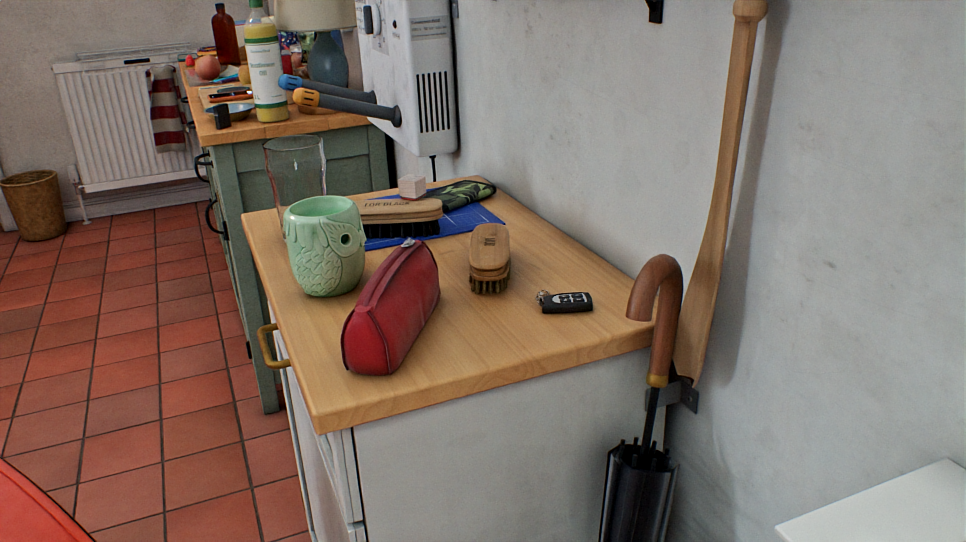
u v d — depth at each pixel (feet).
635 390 2.850
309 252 2.938
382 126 5.299
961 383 1.794
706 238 2.461
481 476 2.711
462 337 2.715
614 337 2.678
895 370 1.969
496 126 4.168
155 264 10.103
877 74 1.846
